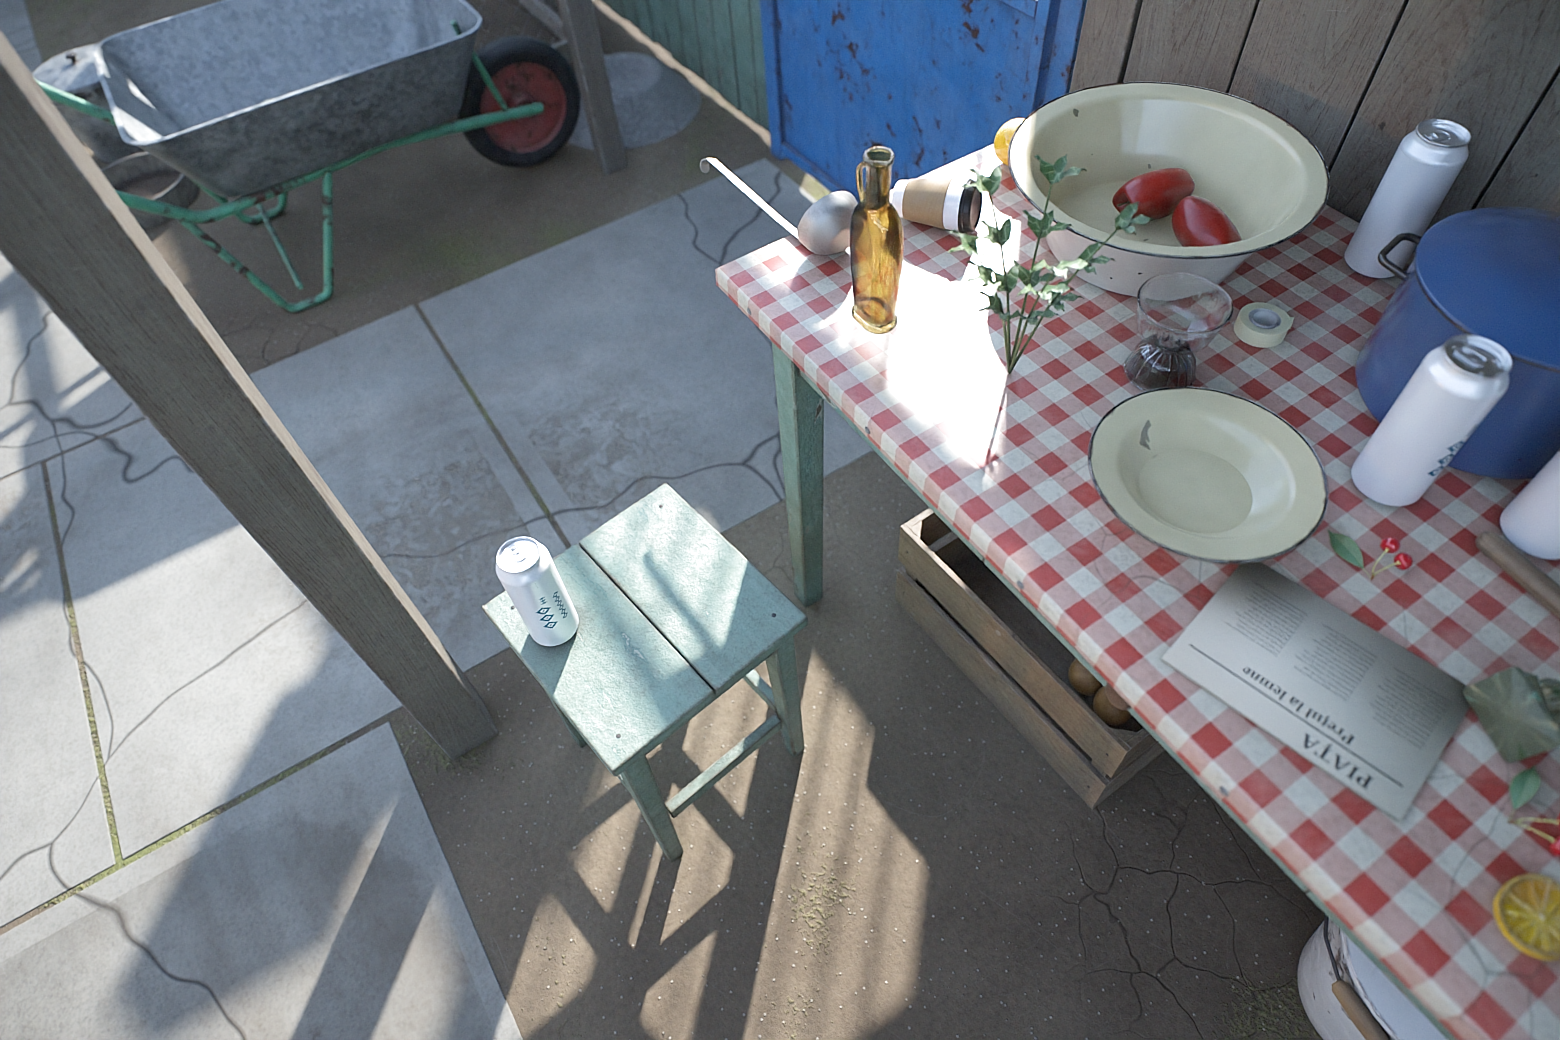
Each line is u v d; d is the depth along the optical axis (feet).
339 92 6.642
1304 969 4.195
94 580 6.139
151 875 4.917
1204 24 3.951
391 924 4.696
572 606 3.919
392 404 6.974
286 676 5.607
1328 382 3.238
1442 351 2.535
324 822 5.040
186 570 6.142
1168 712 2.541
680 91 9.161
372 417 6.903
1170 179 3.691
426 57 6.795
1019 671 4.716
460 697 4.860
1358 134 3.620
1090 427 3.178
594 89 8.024
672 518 4.342
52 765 5.341
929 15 5.920
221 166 6.632
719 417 6.688
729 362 7.026
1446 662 2.578
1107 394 3.266
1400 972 2.180
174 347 2.831
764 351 7.076
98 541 6.341
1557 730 2.271
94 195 2.445
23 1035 4.472
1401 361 2.931
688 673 3.847
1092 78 4.593
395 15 8.036
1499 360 2.511
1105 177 3.976
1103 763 4.452
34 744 5.430
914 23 6.080
